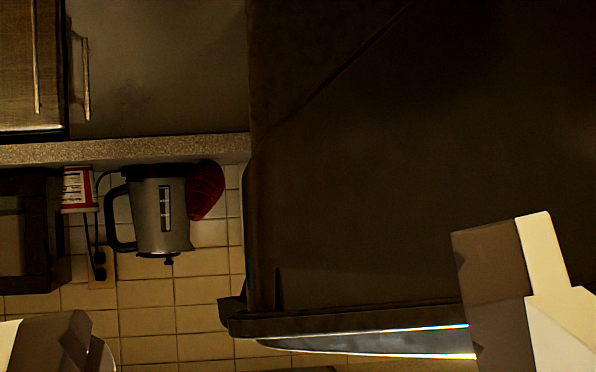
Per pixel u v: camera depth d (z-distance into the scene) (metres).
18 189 2.058
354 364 2.555
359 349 1.057
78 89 1.937
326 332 1.032
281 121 1.115
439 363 2.575
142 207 2.245
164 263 2.299
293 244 1.084
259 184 1.118
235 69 1.966
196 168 2.113
